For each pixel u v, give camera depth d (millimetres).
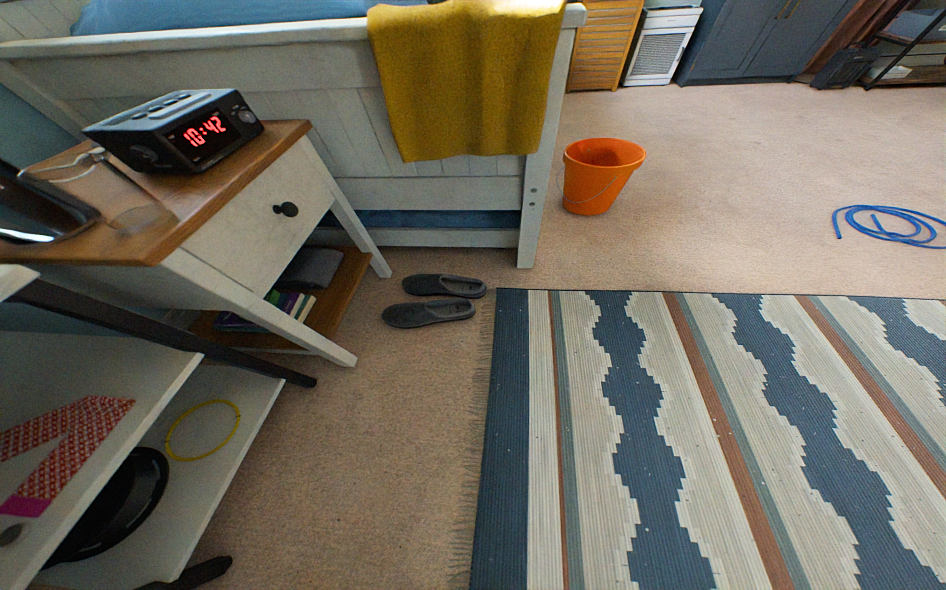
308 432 725
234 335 738
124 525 512
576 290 957
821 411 685
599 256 1059
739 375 750
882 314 838
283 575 560
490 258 1085
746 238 1075
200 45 490
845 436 650
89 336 528
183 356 489
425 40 451
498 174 712
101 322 374
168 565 481
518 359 813
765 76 2017
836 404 692
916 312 836
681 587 516
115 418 425
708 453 644
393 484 645
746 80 2046
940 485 586
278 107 603
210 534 607
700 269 992
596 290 952
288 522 612
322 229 1015
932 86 1856
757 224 1120
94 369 483
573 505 599
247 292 481
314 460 684
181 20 522
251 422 622
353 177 752
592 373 776
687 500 594
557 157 1546
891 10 1826
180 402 660
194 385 684
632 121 1779
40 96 599
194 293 452
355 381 804
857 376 731
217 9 504
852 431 655
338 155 696
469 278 959
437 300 896
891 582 506
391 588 540
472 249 1122
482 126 568
